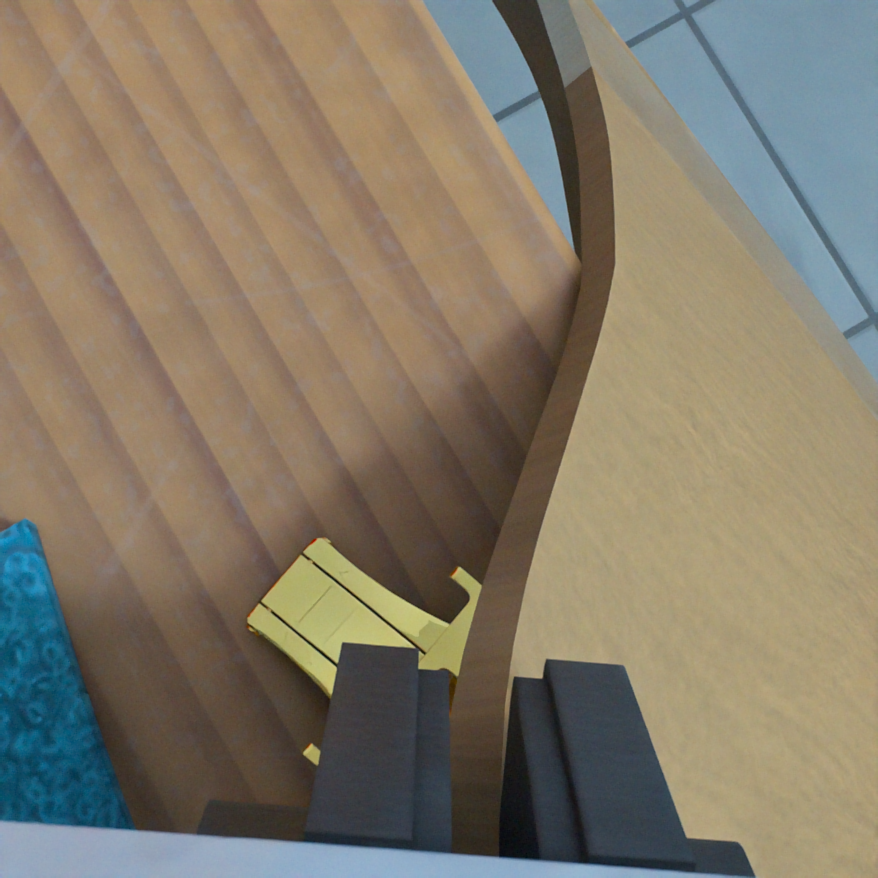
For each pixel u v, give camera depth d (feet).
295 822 0.388
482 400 0.592
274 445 0.585
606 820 0.323
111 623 0.575
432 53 0.606
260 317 0.590
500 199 0.600
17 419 0.581
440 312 0.594
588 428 0.534
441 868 0.183
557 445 0.525
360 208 0.597
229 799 0.570
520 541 0.499
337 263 0.594
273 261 0.593
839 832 0.547
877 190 3.701
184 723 0.572
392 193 0.598
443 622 0.562
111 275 0.589
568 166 1.312
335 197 0.597
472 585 0.559
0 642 0.550
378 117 0.601
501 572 0.493
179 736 0.572
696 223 0.714
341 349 0.591
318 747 0.574
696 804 0.519
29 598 0.553
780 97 3.712
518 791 0.383
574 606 0.503
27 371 0.583
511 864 0.186
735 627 0.551
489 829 0.427
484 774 0.439
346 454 0.587
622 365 0.561
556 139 1.313
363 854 0.186
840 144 3.708
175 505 0.581
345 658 0.411
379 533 0.584
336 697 0.382
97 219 0.591
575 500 0.517
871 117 3.720
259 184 0.596
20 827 0.185
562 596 0.499
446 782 0.349
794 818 0.538
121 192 0.592
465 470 0.588
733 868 0.383
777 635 0.561
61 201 0.591
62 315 0.586
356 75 0.603
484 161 0.602
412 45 0.605
